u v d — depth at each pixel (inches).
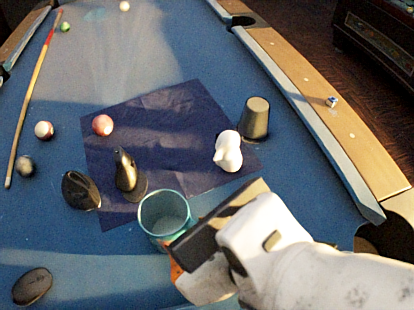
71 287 15.89
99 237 18.47
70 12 52.35
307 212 19.78
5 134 25.78
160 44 37.43
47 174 22.14
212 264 10.46
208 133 25.13
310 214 19.66
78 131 25.66
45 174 22.14
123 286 16.22
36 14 50.71
